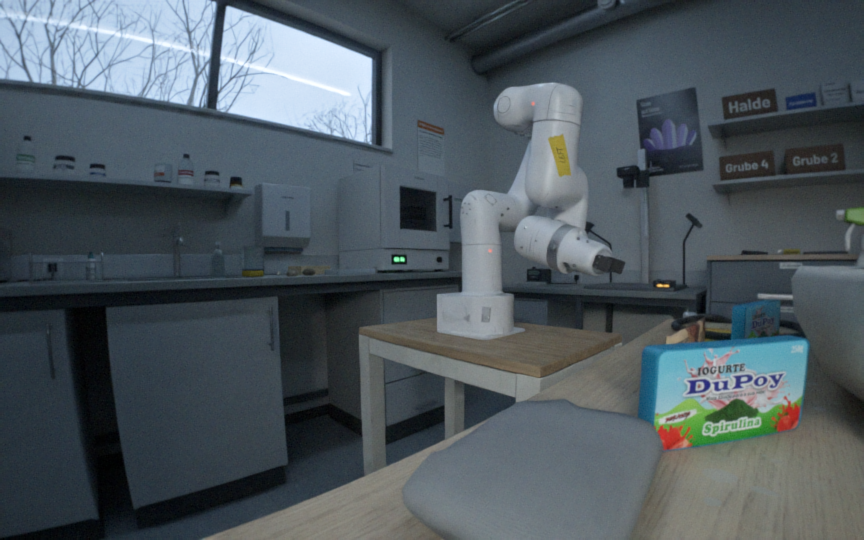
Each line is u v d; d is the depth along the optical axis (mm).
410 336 702
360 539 169
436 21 2852
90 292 964
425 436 1973
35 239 1259
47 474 866
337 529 176
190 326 1200
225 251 1852
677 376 237
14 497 789
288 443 1861
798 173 1591
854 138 1511
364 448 816
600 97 2644
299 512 189
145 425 1087
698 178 2194
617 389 380
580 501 141
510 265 3321
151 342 1111
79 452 940
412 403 1951
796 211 1784
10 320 825
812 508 147
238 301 1319
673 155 2296
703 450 233
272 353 1411
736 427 238
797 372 236
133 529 1070
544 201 582
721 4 1945
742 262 1613
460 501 157
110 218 1473
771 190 1880
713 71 2053
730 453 222
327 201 2268
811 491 161
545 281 2856
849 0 1389
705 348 236
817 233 1705
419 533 174
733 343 241
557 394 376
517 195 761
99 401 1434
